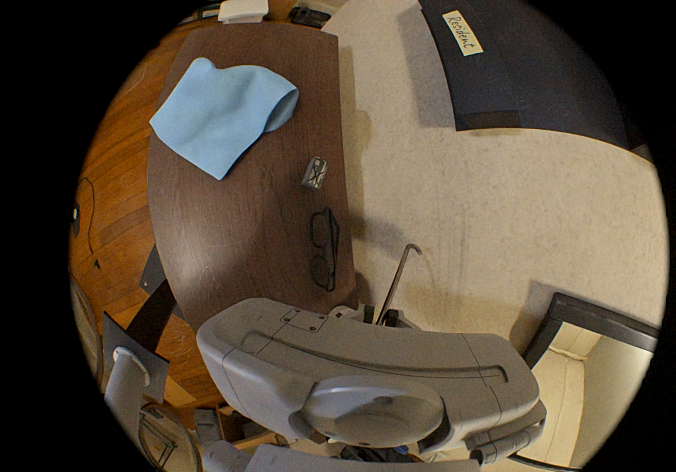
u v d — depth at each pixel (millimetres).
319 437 400
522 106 80
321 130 222
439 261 236
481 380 60
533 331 137
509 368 61
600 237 57
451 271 224
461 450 267
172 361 470
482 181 156
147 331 155
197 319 156
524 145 102
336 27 171
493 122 106
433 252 240
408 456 611
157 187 87
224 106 100
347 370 67
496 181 143
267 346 69
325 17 413
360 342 86
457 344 89
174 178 103
